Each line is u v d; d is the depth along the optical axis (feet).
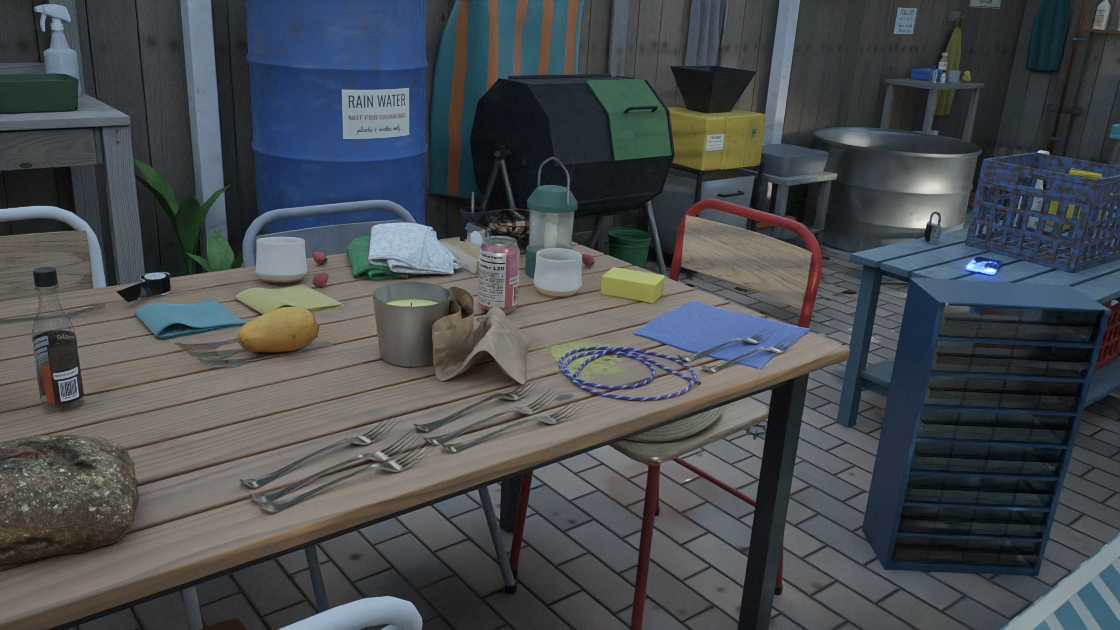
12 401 3.693
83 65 9.440
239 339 4.178
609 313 5.074
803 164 14.790
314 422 3.664
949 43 18.997
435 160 12.308
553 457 3.618
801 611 6.545
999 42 20.597
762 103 16.202
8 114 7.857
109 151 8.137
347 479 3.266
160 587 2.727
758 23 15.531
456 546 7.064
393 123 9.548
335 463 3.368
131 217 8.418
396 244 5.453
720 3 14.660
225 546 2.851
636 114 11.215
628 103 11.252
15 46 9.026
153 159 10.136
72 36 9.096
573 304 5.184
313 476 3.229
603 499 7.827
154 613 6.152
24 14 8.994
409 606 2.535
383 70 9.266
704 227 6.594
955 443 6.720
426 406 3.866
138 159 10.039
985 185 9.096
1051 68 20.368
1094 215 8.530
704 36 14.569
